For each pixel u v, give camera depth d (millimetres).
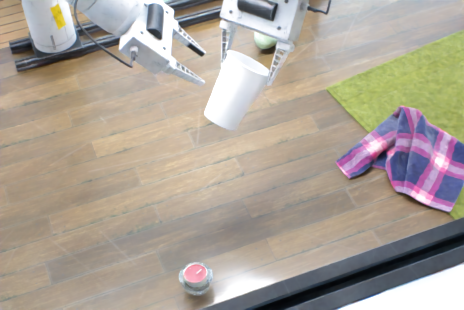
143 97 1713
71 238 1470
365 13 1876
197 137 1629
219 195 1525
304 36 1828
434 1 1896
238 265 1418
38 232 1482
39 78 1765
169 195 1530
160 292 1386
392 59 1759
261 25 1310
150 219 1493
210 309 594
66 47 1783
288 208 1499
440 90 1689
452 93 1682
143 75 1759
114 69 1776
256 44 1780
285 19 1288
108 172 1574
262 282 1392
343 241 1444
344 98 1683
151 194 1533
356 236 1450
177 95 1713
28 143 1634
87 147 1621
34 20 1720
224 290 1384
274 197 1517
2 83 1758
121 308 1368
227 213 1496
